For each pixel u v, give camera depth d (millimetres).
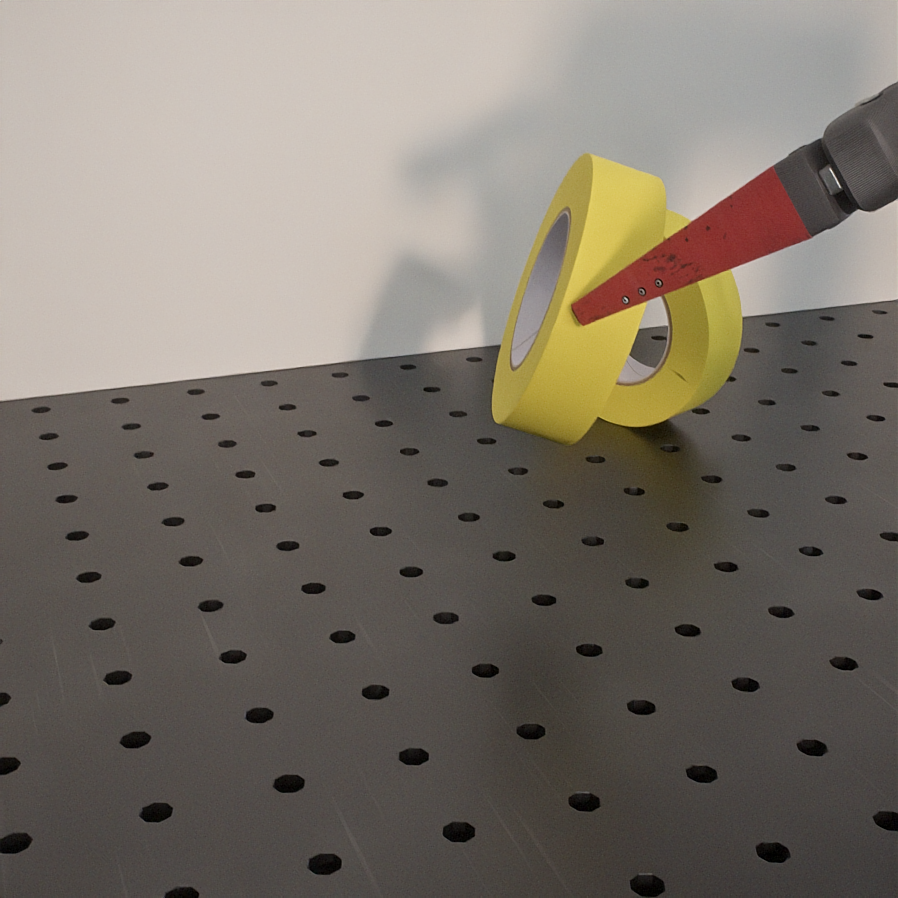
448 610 654
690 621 646
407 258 979
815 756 547
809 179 489
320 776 532
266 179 921
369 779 531
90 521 742
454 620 653
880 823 517
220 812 511
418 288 990
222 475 801
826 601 665
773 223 505
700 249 531
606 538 728
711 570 695
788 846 495
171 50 868
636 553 712
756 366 990
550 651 620
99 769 535
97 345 921
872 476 807
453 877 479
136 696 583
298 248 947
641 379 857
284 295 956
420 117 944
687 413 901
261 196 924
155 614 649
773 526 743
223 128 898
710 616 651
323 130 923
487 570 693
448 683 595
